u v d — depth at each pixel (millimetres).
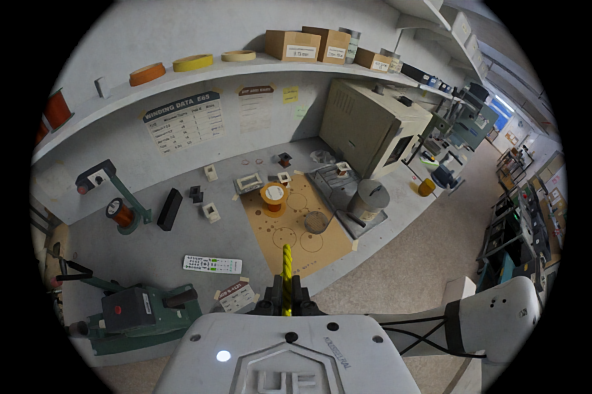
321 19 439
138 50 252
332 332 64
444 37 477
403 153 731
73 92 177
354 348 54
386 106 544
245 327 65
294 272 514
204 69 299
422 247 1625
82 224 424
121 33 179
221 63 336
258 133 760
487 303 133
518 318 75
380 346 53
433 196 821
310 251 563
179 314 325
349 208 653
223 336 57
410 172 911
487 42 1528
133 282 385
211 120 585
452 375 728
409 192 805
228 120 628
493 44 1390
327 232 613
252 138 764
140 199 572
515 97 2626
